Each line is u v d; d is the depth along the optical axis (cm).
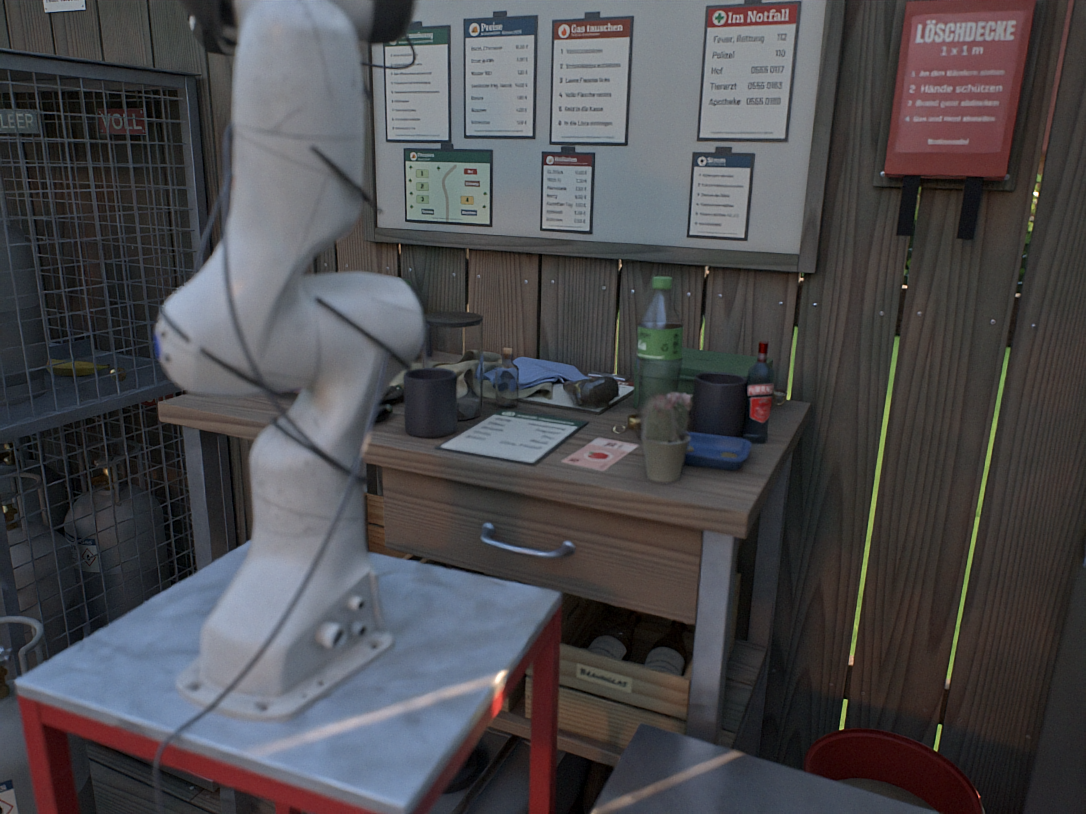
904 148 132.4
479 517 122.2
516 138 163.6
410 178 175.7
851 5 135.6
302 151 69.6
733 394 125.6
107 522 207.6
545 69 158.0
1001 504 144.4
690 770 103.0
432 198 174.7
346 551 84.7
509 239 168.5
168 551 242.0
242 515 225.1
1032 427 139.4
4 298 161.9
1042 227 131.9
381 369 78.1
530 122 161.5
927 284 140.9
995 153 127.4
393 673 84.0
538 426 132.4
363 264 188.4
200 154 198.1
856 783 157.4
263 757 71.9
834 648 163.6
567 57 155.3
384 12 74.8
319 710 78.2
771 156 144.8
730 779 101.7
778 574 157.4
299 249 72.8
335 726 76.0
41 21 212.0
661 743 107.7
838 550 158.5
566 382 150.7
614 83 152.9
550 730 103.3
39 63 160.7
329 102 69.1
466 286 179.4
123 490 216.0
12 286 174.2
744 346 156.6
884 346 146.1
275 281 72.9
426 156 172.8
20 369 178.3
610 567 114.9
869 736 158.3
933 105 129.3
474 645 89.2
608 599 116.3
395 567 105.8
